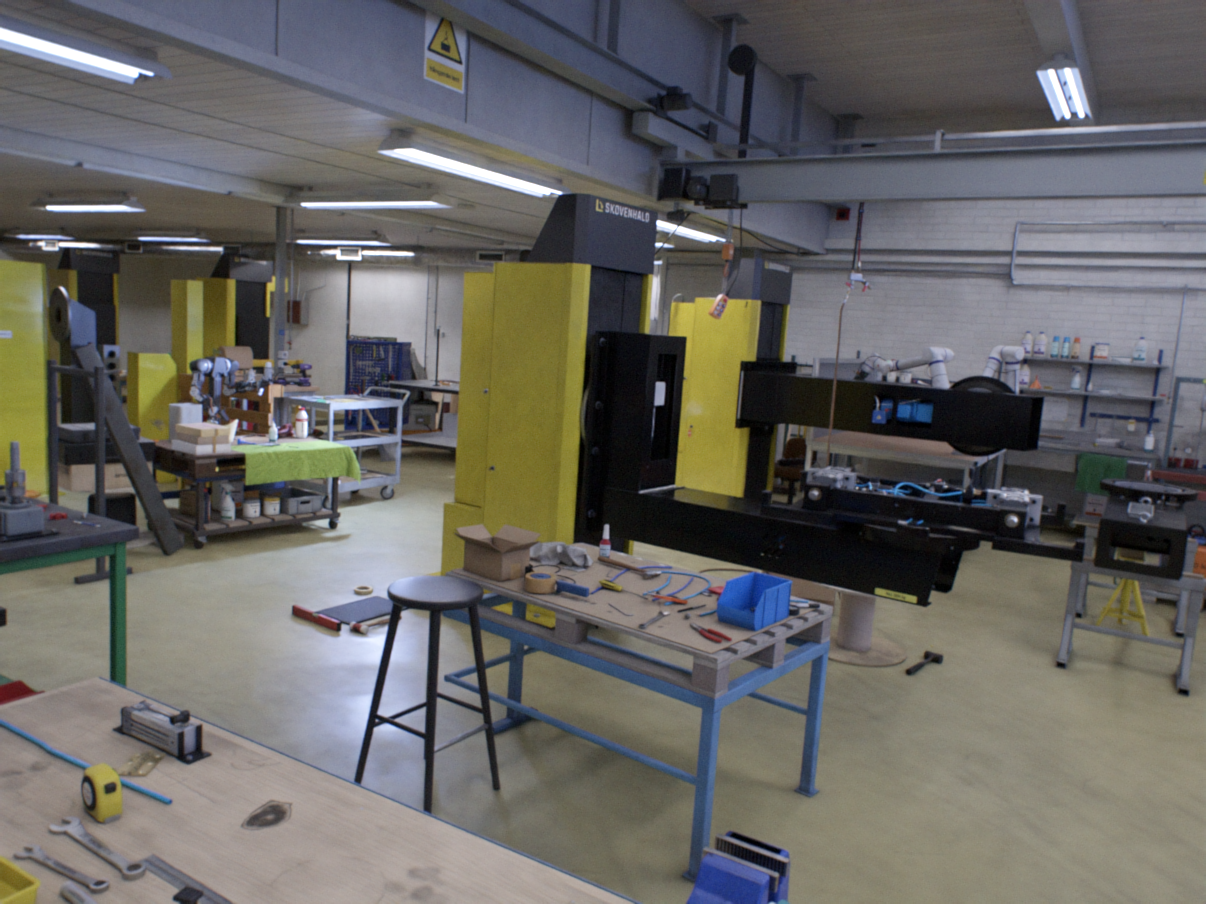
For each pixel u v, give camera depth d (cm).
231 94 434.5
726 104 698.7
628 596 330.3
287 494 721.4
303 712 384.8
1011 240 898.5
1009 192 539.4
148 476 585.0
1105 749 402.8
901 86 842.5
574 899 127.8
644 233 502.0
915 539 382.8
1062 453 850.6
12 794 145.3
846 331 1000.5
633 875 285.7
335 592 550.6
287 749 351.9
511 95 510.6
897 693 450.5
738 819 322.9
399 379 1109.4
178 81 416.3
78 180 813.2
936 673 482.1
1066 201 883.3
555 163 551.4
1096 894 293.4
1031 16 583.1
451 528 527.1
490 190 693.5
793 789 347.2
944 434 665.7
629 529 475.3
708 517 447.5
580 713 402.0
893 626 558.0
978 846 316.5
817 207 961.4
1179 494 560.4
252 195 763.0
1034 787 362.6
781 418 729.3
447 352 1287.6
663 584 349.1
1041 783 366.4
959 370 945.0
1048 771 377.5
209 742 166.2
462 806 319.2
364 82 420.0
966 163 549.8
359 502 814.3
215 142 568.5
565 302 467.4
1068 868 307.1
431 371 1305.4
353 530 708.9
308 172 666.4
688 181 629.1
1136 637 500.7
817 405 713.1
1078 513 894.1
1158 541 495.9
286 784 153.4
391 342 1088.1
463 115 479.3
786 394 725.5
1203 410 802.9
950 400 661.3
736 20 692.8
